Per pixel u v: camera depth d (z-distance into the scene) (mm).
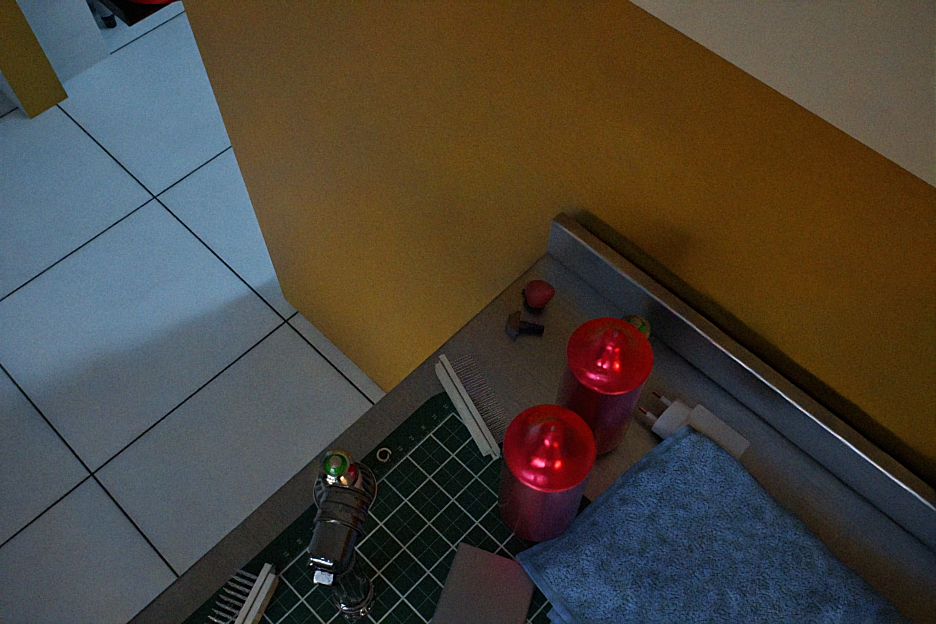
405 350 1411
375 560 639
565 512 589
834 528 661
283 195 1357
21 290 1783
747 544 622
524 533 626
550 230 760
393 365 1517
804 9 479
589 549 626
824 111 513
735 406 713
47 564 1495
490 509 661
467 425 689
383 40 832
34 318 1749
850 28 467
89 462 1593
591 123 681
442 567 637
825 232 575
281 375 1693
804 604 599
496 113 770
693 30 546
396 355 1466
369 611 607
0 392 1662
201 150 1988
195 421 1639
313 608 620
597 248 733
